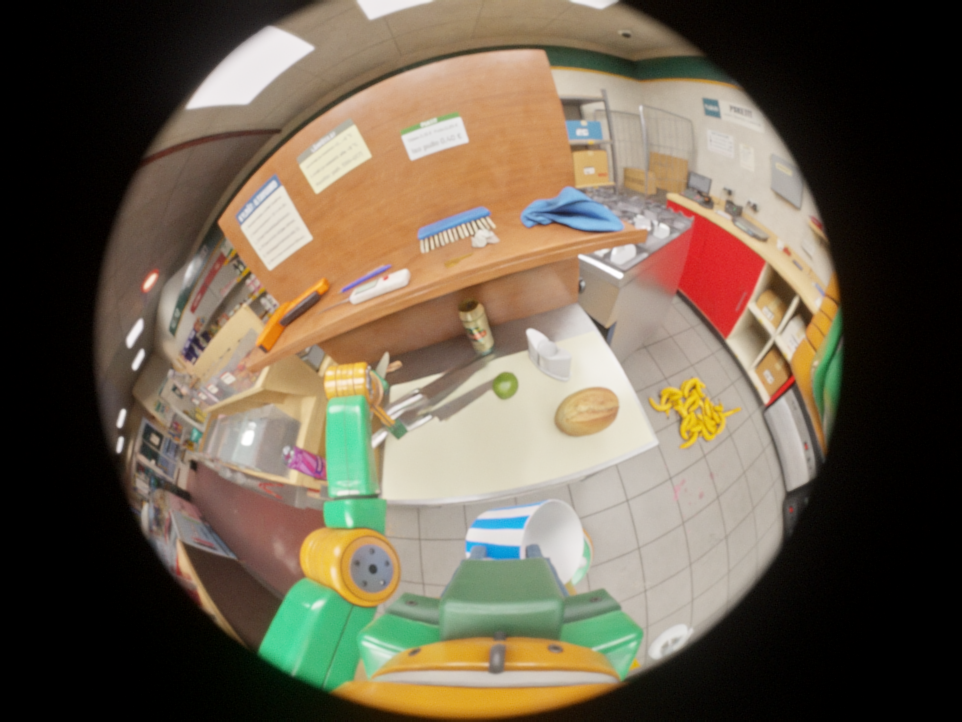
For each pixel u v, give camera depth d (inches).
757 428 19.88
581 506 33.55
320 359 30.31
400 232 17.56
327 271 19.00
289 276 18.33
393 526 40.51
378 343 27.29
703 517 18.18
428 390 21.58
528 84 8.53
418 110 10.04
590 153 45.67
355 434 7.44
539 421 17.83
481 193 15.77
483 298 23.97
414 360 27.61
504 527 5.35
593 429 13.89
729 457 22.22
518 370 21.96
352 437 7.33
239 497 51.83
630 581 17.67
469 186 15.25
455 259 13.08
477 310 20.27
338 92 31.74
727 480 19.37
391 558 4.77
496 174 14.60
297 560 33.22
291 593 2.08
